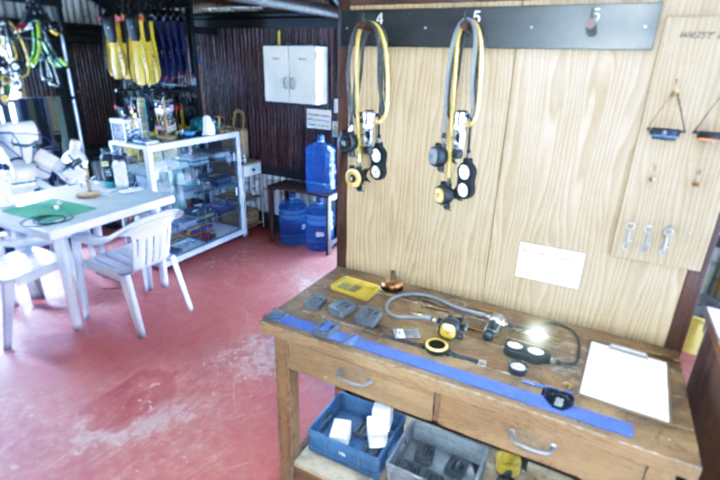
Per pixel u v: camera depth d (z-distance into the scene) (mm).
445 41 1526
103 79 4950
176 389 2474
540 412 1210
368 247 1942
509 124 1531
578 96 1414
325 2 3844
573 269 1575
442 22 1513
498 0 1435
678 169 1341
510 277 1692
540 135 1498
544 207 1560
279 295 3489
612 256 1508
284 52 3913
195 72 4255
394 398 1469
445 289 1833
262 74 4317
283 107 4318
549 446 1259
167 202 3321
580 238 1537
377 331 1552
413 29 1563
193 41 4170
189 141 3760
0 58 3479
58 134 4304
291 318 1610
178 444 2124
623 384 1320
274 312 1627
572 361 1423
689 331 2872
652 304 1496
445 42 1527
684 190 1350
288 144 4419
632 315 1535
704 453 1266
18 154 2620
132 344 2848
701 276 1408
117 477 1949
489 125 1562
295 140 4370
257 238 4583
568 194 1513
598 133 1419
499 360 1418
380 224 1880
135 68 3897
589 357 1438
